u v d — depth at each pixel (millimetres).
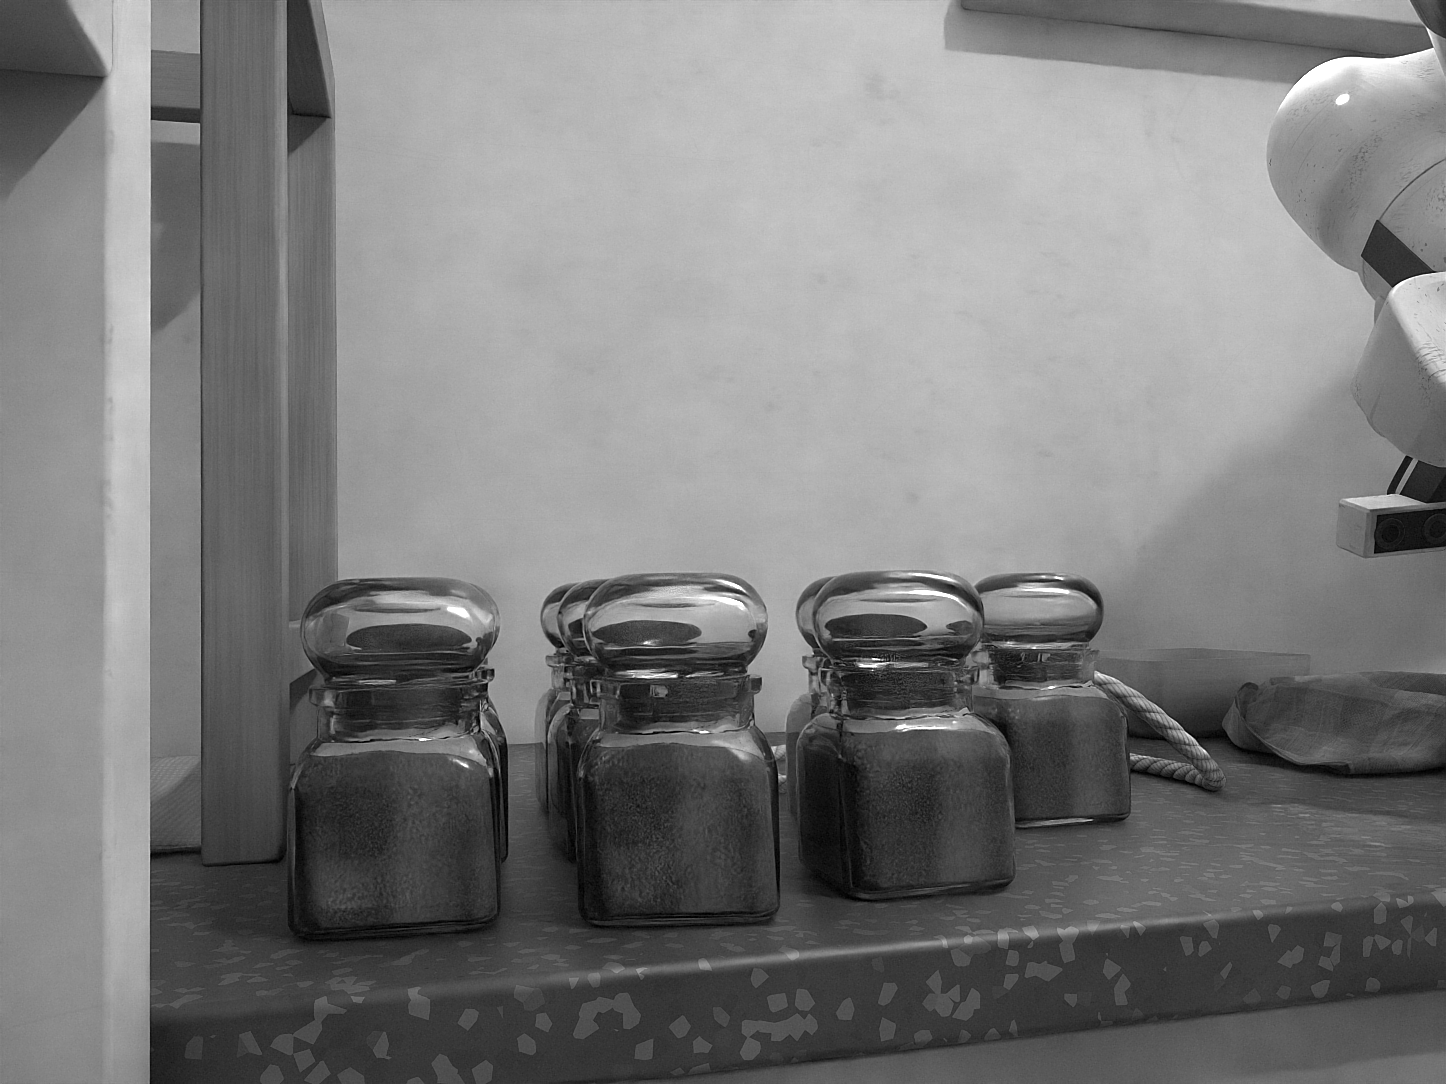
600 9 829
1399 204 544
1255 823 478
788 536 844
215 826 433
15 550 228
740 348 842
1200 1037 358
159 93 700
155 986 298
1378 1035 372
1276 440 943
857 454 859
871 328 866
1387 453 967
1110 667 776
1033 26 908
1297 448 947
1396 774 594
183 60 704
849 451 858
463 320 797
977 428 883
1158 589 913
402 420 785
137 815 250
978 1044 341
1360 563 957
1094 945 338
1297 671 762
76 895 228
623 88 830
